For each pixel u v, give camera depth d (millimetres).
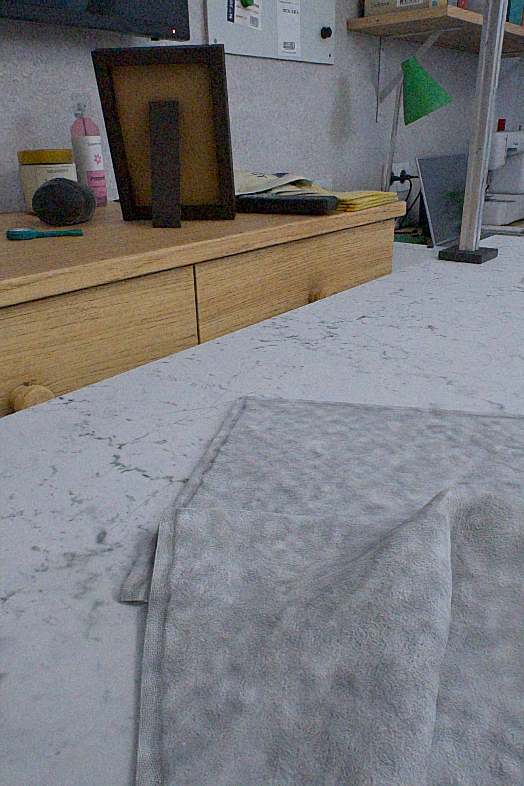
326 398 404
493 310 587
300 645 190
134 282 599
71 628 220
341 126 1544
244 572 232
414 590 193
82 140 922
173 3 979
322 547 241
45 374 548
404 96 1466
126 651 210
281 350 494
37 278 507
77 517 284
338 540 242
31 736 181
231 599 219
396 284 694
